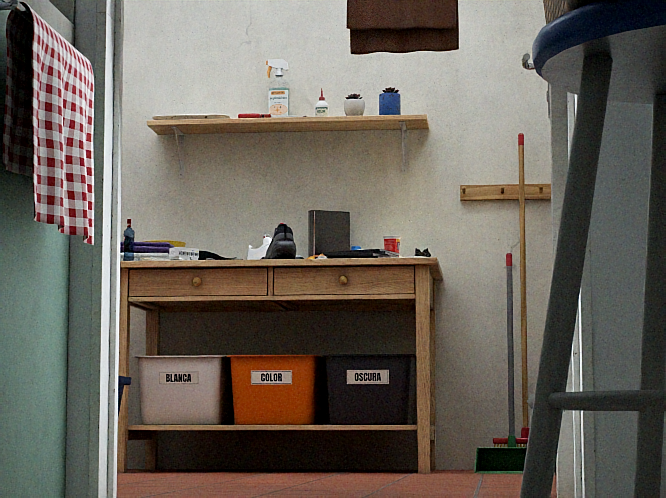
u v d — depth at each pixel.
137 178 6.268
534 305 6.039
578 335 2.781
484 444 5.996
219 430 6.111
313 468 6.055
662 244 1.240
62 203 2.480
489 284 6.067
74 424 2.800
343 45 6.243
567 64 1.138
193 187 6.239
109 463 2.843
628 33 1.049
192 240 6.213
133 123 6.297
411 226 6.127
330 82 6.230
